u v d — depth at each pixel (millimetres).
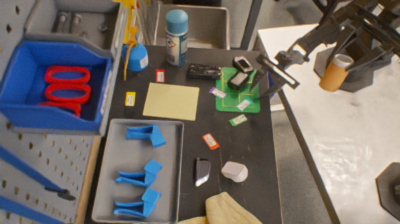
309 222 1637
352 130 1007
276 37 1193
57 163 602
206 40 1765
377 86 1102
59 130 435
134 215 787
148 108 953
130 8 1304
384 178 920
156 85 997
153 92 983
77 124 419
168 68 1035
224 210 800
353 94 1079
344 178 923
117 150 876
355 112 1042
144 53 978
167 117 942
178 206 788
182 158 879
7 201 323
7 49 412
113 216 787
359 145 981
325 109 1041
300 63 916
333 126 1010
